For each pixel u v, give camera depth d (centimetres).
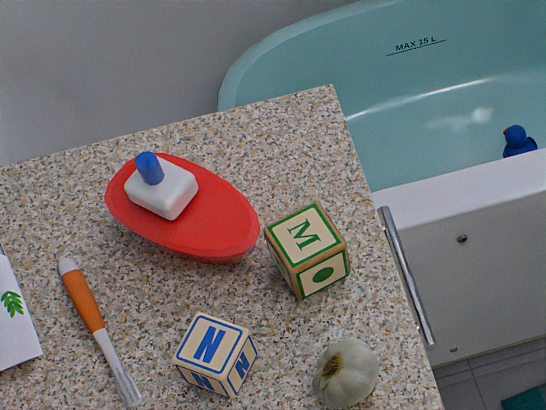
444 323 128.9
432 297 119.8
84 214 66.3
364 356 56.2
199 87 151.5
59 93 132.3
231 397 58.8
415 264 109.9
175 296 63.0
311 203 61.0
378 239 64.7
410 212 99.9
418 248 106.5
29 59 124.9
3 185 67.7
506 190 100.9
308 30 139.2
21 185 67.7
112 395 59.7
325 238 59.6
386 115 156.5
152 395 59.7
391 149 153.5
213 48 147.0
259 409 59.0
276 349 61.0
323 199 66.4
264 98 142.6
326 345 61.0
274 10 145.3
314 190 66.8
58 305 62.9
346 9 140.5
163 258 64.4
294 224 60.1
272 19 146.7
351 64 148.8
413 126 155.6
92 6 130.8
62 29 129.6
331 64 147.1
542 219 109.3
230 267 64.0
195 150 68.7
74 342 61.6
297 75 145.2
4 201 67.0
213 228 61.2
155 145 69.0
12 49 121.0
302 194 66.6
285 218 60.4
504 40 154.2
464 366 150.5
